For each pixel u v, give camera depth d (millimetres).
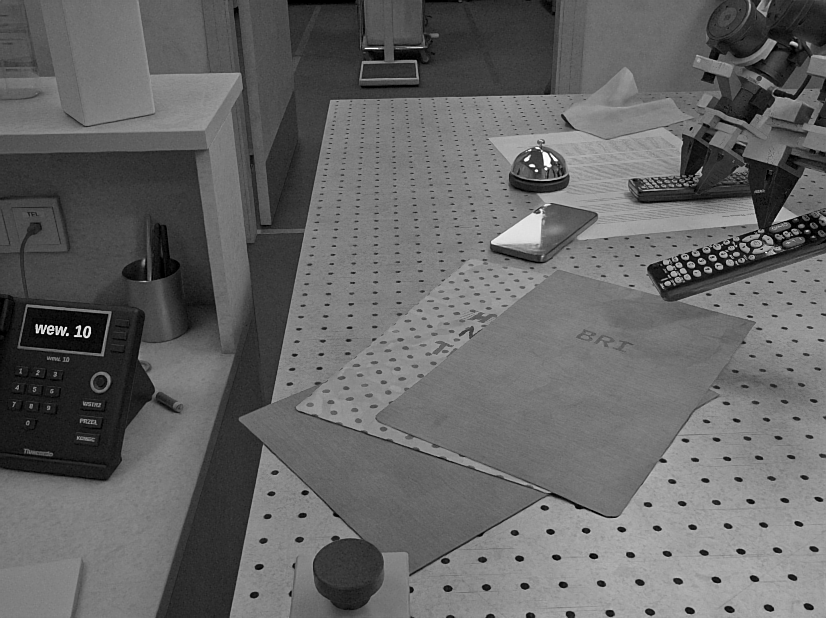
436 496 661
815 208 1148
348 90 5283
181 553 880
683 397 767
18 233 1239
